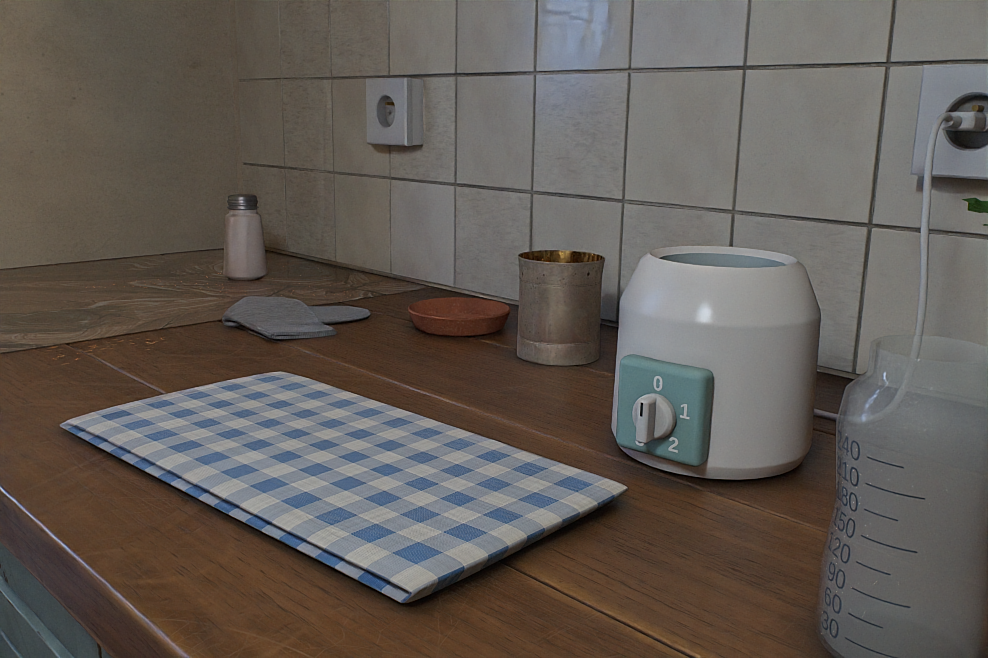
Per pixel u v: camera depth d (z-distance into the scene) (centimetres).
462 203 111.9
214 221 150.1
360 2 120.3
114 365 79.7
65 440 61.5
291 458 55.7
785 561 46.5
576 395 73.6
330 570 44.8
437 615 40.9
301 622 40.2
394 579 41.5
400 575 41.8
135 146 138.9
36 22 126.4
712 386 54.3
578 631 39.9
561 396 73.2
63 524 49.1
